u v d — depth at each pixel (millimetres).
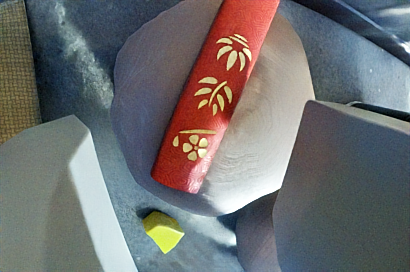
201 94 77
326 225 56
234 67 77
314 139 63
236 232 196
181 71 84
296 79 97
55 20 126
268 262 152
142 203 186
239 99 91
